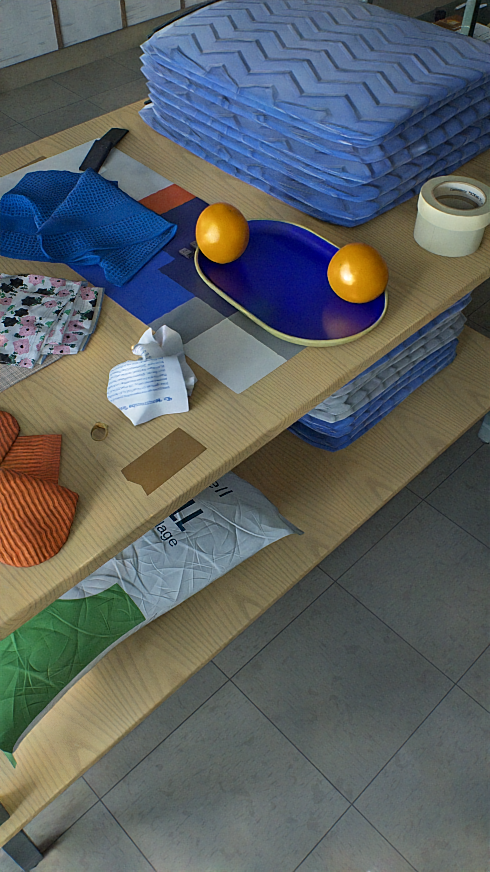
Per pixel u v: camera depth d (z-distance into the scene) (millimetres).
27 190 1171
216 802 1274
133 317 1006
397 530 1648
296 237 1120
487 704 1395
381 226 1161
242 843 1233
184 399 882
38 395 907
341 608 1520
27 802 1029
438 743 1346
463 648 1468
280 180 1177
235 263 1076
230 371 940
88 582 1041
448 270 1090
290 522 1344
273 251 1097
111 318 1004
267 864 1214
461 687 1416
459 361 1633
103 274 1066
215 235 1014
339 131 1054
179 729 1353
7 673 967
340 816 1263
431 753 1334
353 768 1315
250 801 1276
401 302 1039
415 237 1136
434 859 1223
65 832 1239
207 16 1294
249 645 1463
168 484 822
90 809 1262
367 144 1052
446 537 1638
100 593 1042
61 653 1004
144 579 1078
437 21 2732
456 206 1146
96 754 1073
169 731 1351
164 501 807
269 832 1245
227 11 1306
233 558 1161
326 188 1127
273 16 1285
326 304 1019
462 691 1410
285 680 1418
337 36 1228
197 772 1305
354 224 1143
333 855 1224
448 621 1505
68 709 1114
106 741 1085
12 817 1016
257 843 1234
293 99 1104
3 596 728
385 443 1472
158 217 1137
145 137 1331
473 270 1091
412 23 1292
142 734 1346
